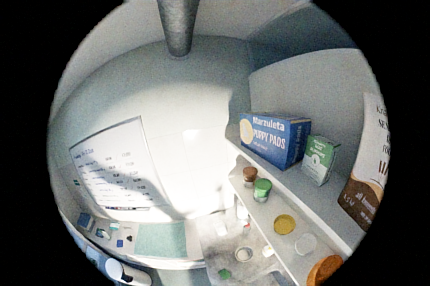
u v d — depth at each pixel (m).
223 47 0.542
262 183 0.563
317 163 0.213
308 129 0.298
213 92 0.646
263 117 0.358
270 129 0.338
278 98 0.469
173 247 0.620
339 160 0.206
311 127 0.323
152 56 0.442
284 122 0.272
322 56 0.150
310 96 0.287
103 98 0.406
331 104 0.206
